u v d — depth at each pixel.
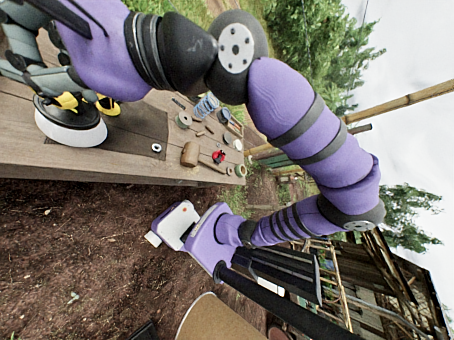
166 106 0.527
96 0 0.094
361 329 4.843
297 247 3.894
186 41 0.093
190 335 0.992
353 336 0.257
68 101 0.197
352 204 0.180
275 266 0.496
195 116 0.625
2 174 0.493
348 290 5.222
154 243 0.925
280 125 0.128
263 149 1.633
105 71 0.110
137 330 0.862
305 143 0.135
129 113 0.414
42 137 0.274
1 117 0.242
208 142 0.696
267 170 3.501
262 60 0.101
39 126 0.254
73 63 0.104
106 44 0.099
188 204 1.093
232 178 0.822
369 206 0.179
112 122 0.374
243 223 0.502
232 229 0.510
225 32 0.093
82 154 0.317
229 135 0.837
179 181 1.083
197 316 1.088
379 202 0.195
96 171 0.332
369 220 0.192
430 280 3.962
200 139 0.652
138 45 0.101
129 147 0.398
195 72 0.106
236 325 0.981
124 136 0.393
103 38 0.097
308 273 0.433
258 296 0.385
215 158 0.673
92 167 0.327
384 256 4.517
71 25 0.083
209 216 0.559
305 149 0.139
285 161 3.002
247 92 0.122
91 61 0.103
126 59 0.108
